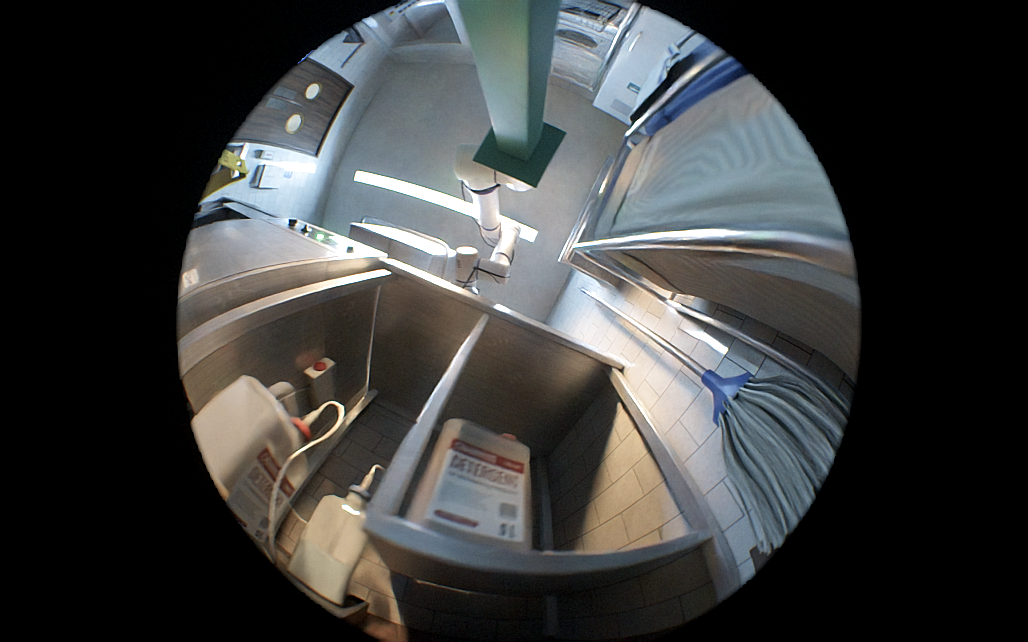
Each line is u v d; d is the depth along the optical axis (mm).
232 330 140
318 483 414
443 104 1550
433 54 1108
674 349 434
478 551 121
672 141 239
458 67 1336
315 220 1848
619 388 641
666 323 611
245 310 170
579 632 164
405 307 726
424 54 1088
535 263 2178
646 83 319
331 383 508
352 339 638
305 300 311
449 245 2128
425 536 117
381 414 832
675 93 194
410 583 289
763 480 113
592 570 121
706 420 348
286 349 337
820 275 52
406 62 1205
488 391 838
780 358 202
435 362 800
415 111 1561
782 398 154
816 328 92
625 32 423
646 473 432
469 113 1610
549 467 916
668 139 251
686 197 185
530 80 206
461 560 108
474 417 891
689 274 332
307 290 318
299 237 432
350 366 671
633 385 655
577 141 1712
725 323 359
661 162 272
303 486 345
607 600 228
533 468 937
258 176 696
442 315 733
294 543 168
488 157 544
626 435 578
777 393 168
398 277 688
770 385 170
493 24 89
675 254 280
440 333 757
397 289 703
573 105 1548
